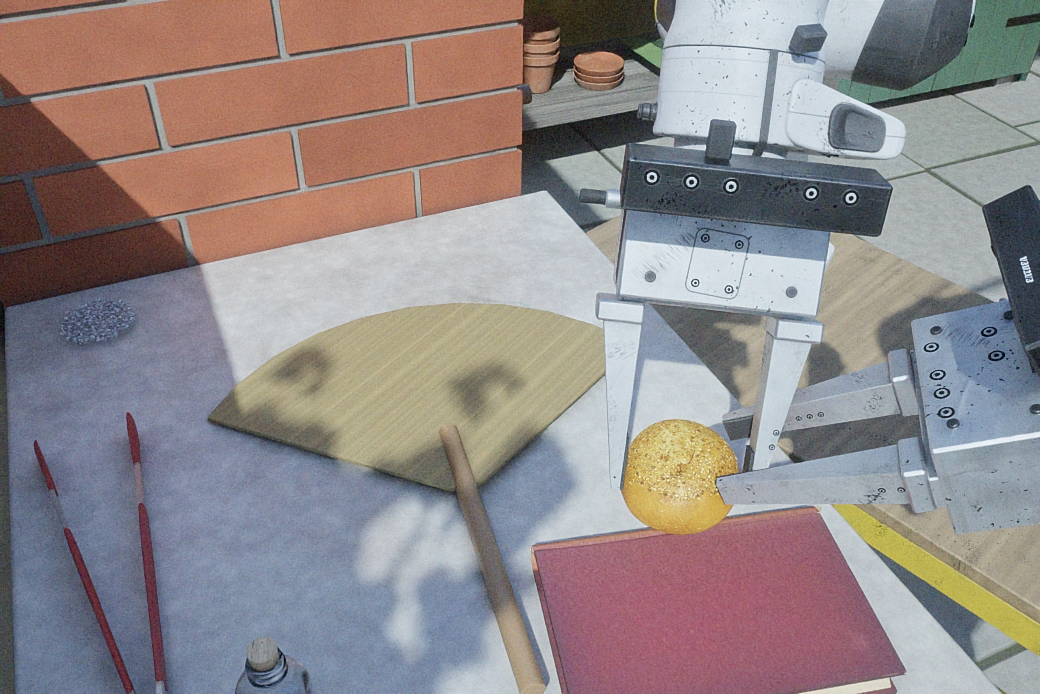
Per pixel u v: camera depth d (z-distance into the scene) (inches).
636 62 115.80
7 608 26.10
